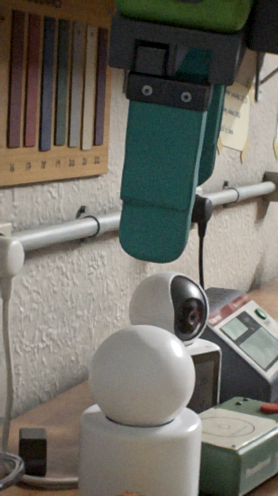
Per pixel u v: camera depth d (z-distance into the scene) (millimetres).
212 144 466
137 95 375
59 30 986
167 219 404
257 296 1672
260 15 383
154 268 1314
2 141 908
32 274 1007
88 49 1048
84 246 1112
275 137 1791
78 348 1125
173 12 357
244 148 1623
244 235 1678
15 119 925
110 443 697
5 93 908
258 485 829
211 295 1156
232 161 1576
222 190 1544
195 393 936
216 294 1164
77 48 1025
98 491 709
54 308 1060
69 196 1065
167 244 410
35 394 1040
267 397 1023
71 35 1014
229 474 773
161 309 918
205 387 945
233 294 1173
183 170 389
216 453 778
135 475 696
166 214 403
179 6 356
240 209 1642
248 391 1028
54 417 989
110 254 1180
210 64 365
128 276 1237
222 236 1568
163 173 391
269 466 820
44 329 1044
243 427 828
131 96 376
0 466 847
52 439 923
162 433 697
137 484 697
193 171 388
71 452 891
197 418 734
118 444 695
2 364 969
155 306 920
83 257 1113
